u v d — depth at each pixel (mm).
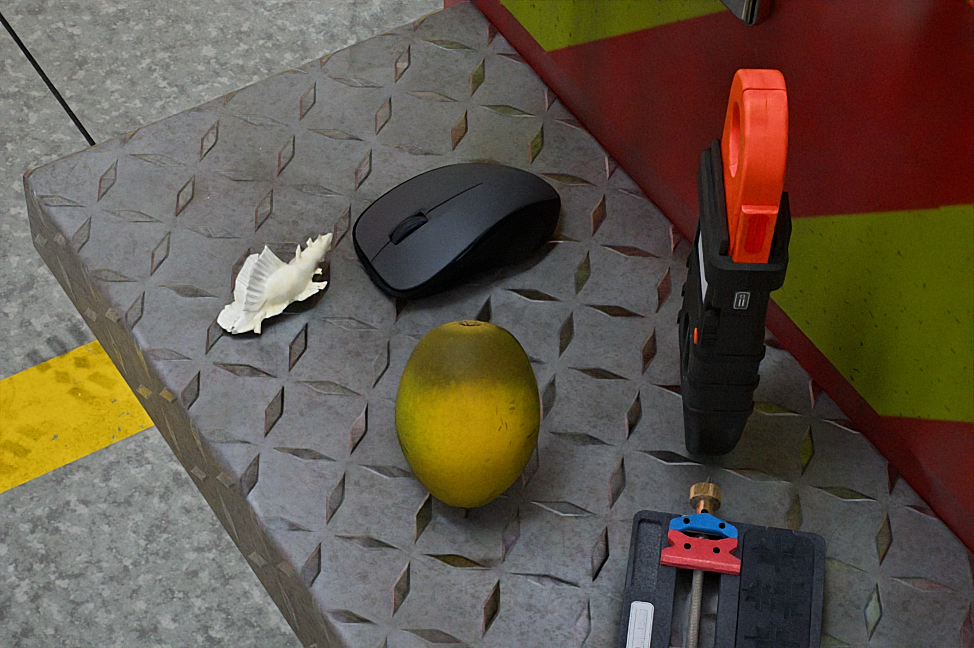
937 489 1124
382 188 1253
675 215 1243
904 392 1113
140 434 1838
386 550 1104
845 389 1162
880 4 1004
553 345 1188
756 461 1146
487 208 1195
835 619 1089
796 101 1093
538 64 1314
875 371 1128
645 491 1131
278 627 1729
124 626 1725
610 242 1234
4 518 1783
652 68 1200
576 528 1116
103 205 1238
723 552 1087
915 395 1106
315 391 1163
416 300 1204
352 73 1309
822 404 1170
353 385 1166
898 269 1075
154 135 1272
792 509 1128
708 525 1097
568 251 1229
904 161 1036
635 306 1207
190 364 1171
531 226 1214
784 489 1135
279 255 1220
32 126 2048
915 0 982
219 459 1136
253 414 1152
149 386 1192
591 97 1272
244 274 1201
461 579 1095
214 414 1151
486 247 1199
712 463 1144
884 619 1090
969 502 1103
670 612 1071
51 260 1268
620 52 1223
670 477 1137
